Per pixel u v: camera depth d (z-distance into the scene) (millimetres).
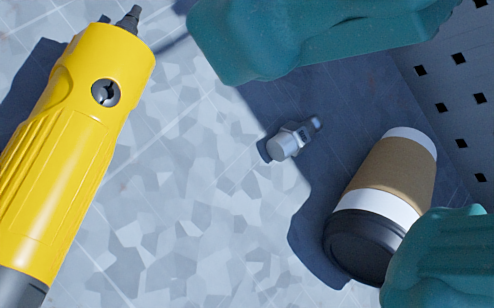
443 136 507
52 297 266
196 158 333
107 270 286
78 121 246
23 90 275
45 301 264
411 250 118
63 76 257
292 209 377
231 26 86
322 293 381
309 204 388
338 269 385
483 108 469
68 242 239
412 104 495
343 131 426
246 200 352
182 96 335
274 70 90
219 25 88
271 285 353
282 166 378
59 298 268
